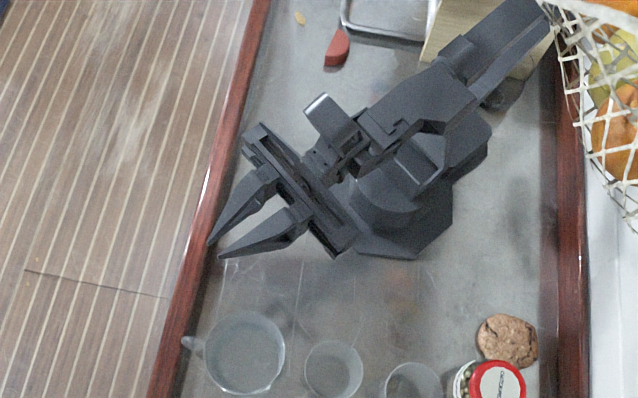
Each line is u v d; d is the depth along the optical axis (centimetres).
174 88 199.2
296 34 99.1
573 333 74.3
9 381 156.5
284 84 94.6
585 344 71.8
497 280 82.2
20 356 159.5
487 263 83.2
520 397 64.5
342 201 85.3
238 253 50.9
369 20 100.9
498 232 85.3
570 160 85.2
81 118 192.7
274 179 52.2
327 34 99.3
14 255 171.8
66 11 211.8
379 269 82.2
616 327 66.4
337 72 96.1
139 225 177.7
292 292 80.2
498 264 83.2
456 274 82.3
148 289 169.5
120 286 169.5
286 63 96.4
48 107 194.0
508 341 76.7
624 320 65.0
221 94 198.9
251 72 90.9
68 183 182.6
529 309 80.5
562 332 77.6
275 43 98.1
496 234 85.1
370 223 82.4
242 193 50.9
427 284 81.5
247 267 81.5
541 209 87.1
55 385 156.8
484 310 80.2
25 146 187.5
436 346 77.9
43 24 208.8
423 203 77.8
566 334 76.3
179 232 177.3
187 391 74.1
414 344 77.9
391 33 97.5
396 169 75.2
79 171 184.5
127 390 157.3
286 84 94.6
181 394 73.9
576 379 71.0
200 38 208.6
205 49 206.6
